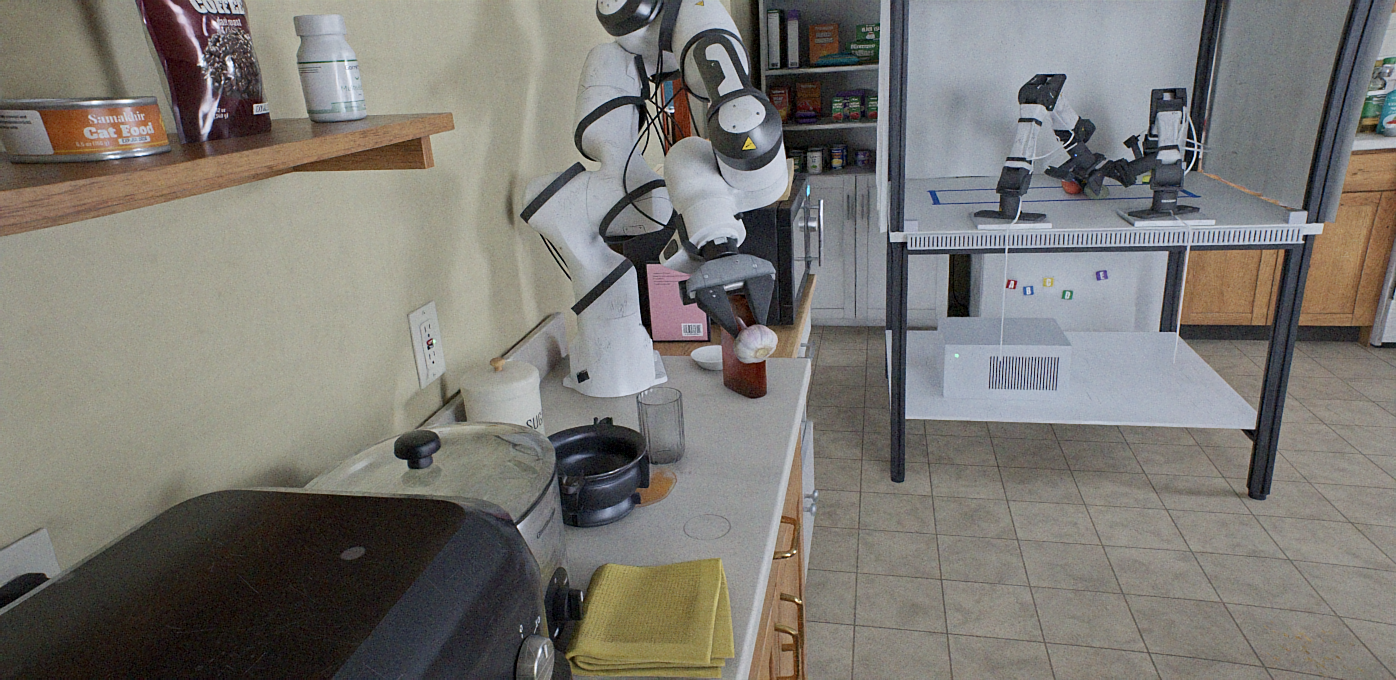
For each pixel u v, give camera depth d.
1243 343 3.954
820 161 4.284
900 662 2.101
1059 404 2.903
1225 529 2.566
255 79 0.719
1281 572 2.369
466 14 1.341
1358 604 2.251
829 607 2.312
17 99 0.604
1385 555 2.441
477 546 0.512
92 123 0.568
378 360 1.113
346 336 1.047
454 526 0.523
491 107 1.426
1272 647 2.104
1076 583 2.356
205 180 0.565
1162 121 2.643
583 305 1.447
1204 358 3.811
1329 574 2.361
